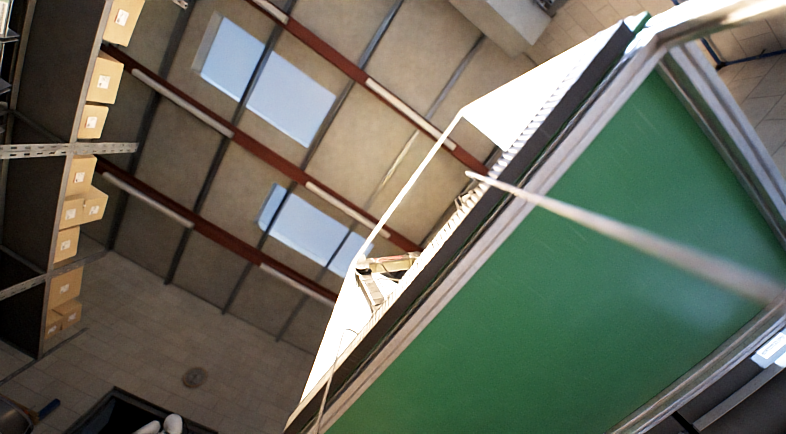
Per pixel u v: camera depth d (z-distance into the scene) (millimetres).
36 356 1647
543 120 346
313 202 3907
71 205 1347
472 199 414
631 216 417
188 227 3610
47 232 1323
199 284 4374
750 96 1462
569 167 387
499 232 391
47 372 2490
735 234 435
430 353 511
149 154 3601
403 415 577
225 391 3522
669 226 426
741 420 592
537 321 489
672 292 475
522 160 364
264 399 3758
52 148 1078
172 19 3038
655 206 412
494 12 2409
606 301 477
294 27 2876
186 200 3852
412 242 4050
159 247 4117
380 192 3876
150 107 3300
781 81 1334
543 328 496
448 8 3086
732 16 226
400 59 3274
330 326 991
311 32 2899
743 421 588
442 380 539
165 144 3560
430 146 3660
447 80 3370
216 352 3888
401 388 545
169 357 3423
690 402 703
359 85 3369
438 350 508
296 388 4207
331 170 3747
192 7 2992
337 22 3115
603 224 140
